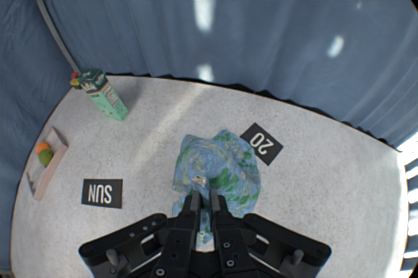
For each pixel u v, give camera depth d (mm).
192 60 412
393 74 140
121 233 59
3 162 180
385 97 199
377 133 321
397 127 242
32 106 336
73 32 346
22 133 293
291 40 263
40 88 357
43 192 264
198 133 368
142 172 320
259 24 262
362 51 174
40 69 318
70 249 199
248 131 362
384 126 277
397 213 158
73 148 355
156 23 319
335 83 299
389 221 162
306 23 203
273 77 389
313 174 300
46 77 366
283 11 207
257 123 379
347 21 141
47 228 211
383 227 163
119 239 54
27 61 233
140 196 292
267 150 335
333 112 375
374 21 92
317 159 319
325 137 350
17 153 271
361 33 141
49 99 428
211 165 141
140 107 420
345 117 354
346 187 269
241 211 210
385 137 324
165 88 457
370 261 121
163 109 411
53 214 240
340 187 272
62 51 391
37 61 284
